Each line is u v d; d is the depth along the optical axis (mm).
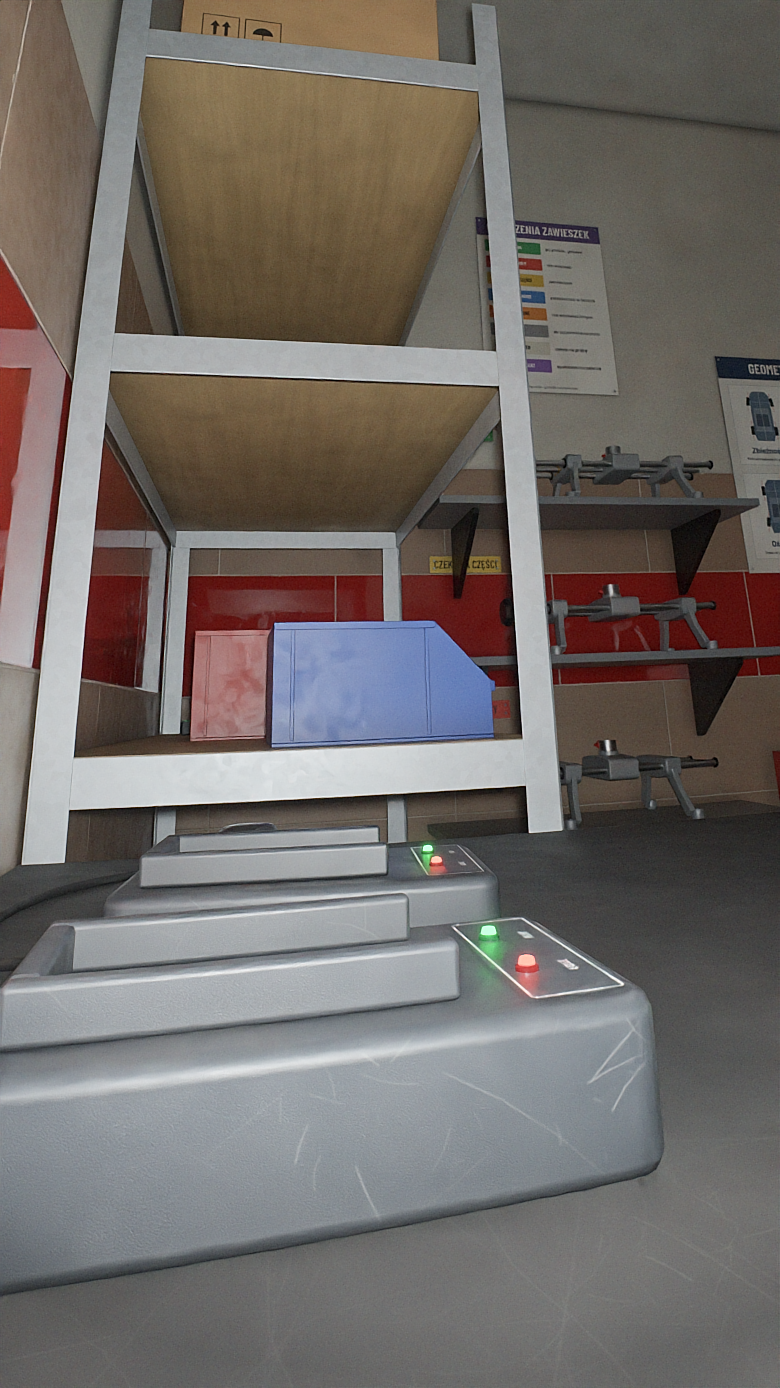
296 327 1819
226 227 1434
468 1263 163
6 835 665
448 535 2236
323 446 1252
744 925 403
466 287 2516
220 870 359
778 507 2467
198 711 1120
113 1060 174
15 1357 140
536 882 527
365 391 1044
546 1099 188
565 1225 174
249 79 1099
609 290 2618
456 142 1242
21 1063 173
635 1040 197
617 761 1891
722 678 2068
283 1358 139
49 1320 149
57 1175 161
